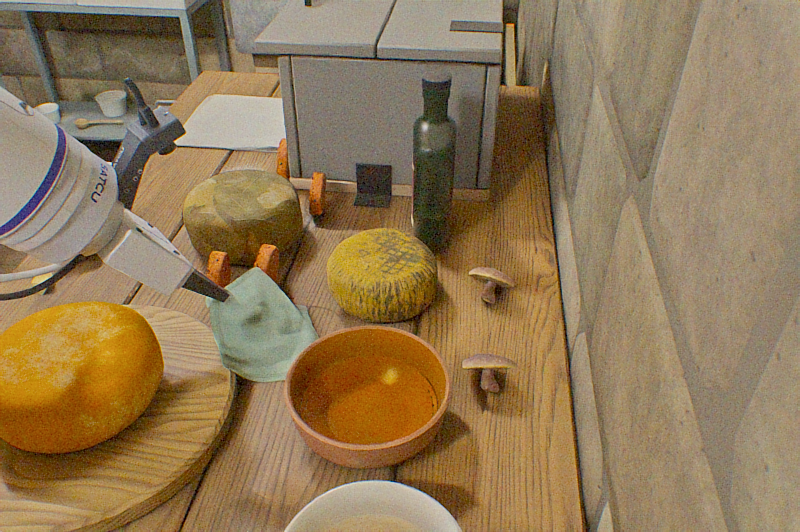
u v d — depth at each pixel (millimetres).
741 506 276
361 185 969
